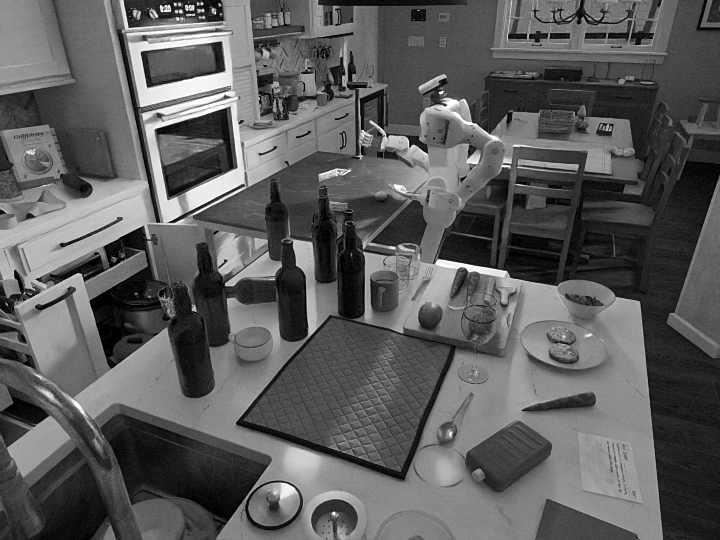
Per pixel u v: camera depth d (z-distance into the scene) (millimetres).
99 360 2024
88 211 2316
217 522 1213
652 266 3741
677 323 3016
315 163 3213
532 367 1290
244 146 3307
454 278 1607
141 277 2923
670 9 5535
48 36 2344
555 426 1114
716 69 5618
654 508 935
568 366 1267
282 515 913
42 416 2142
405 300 1576
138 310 2531
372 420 1124
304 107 4219
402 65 6895
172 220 2838
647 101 5585
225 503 1198
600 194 3847
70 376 1922
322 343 1370
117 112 2489
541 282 3542
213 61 2917
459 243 4104
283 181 2906
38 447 1070
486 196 3725
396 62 6909
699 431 2331
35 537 1039
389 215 2465
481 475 971
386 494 964
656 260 3824
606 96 5714
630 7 3440
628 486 976
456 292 1549
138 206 2607
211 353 1348
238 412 1156
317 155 3373
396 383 1231
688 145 5310
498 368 1287
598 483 982
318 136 4268
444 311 1468
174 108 2676
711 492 2047
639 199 3754
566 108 4848
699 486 2072
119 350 2427
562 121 4047
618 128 4241
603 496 958
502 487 955
